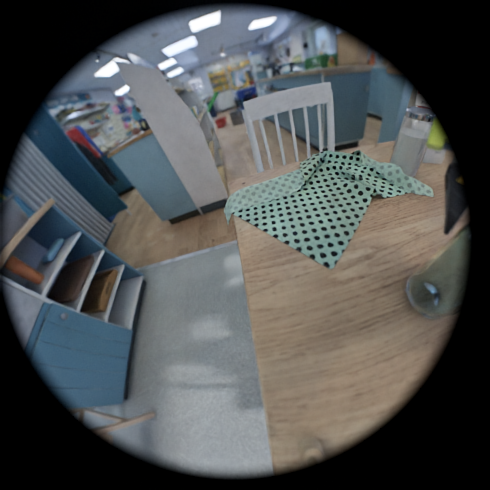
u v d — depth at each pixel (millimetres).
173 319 995
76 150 1418
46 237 755
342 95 1213
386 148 318
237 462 436
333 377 121
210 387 687
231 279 1065
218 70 5727
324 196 273
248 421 548
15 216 489
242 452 463
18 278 609
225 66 5630
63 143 1315
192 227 1553
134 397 714
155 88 787
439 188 199
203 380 717
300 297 183
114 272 973
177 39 2260
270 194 318
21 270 487
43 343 420
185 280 1172
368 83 1094
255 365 706
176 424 591
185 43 2596
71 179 1654
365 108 1291
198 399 659
